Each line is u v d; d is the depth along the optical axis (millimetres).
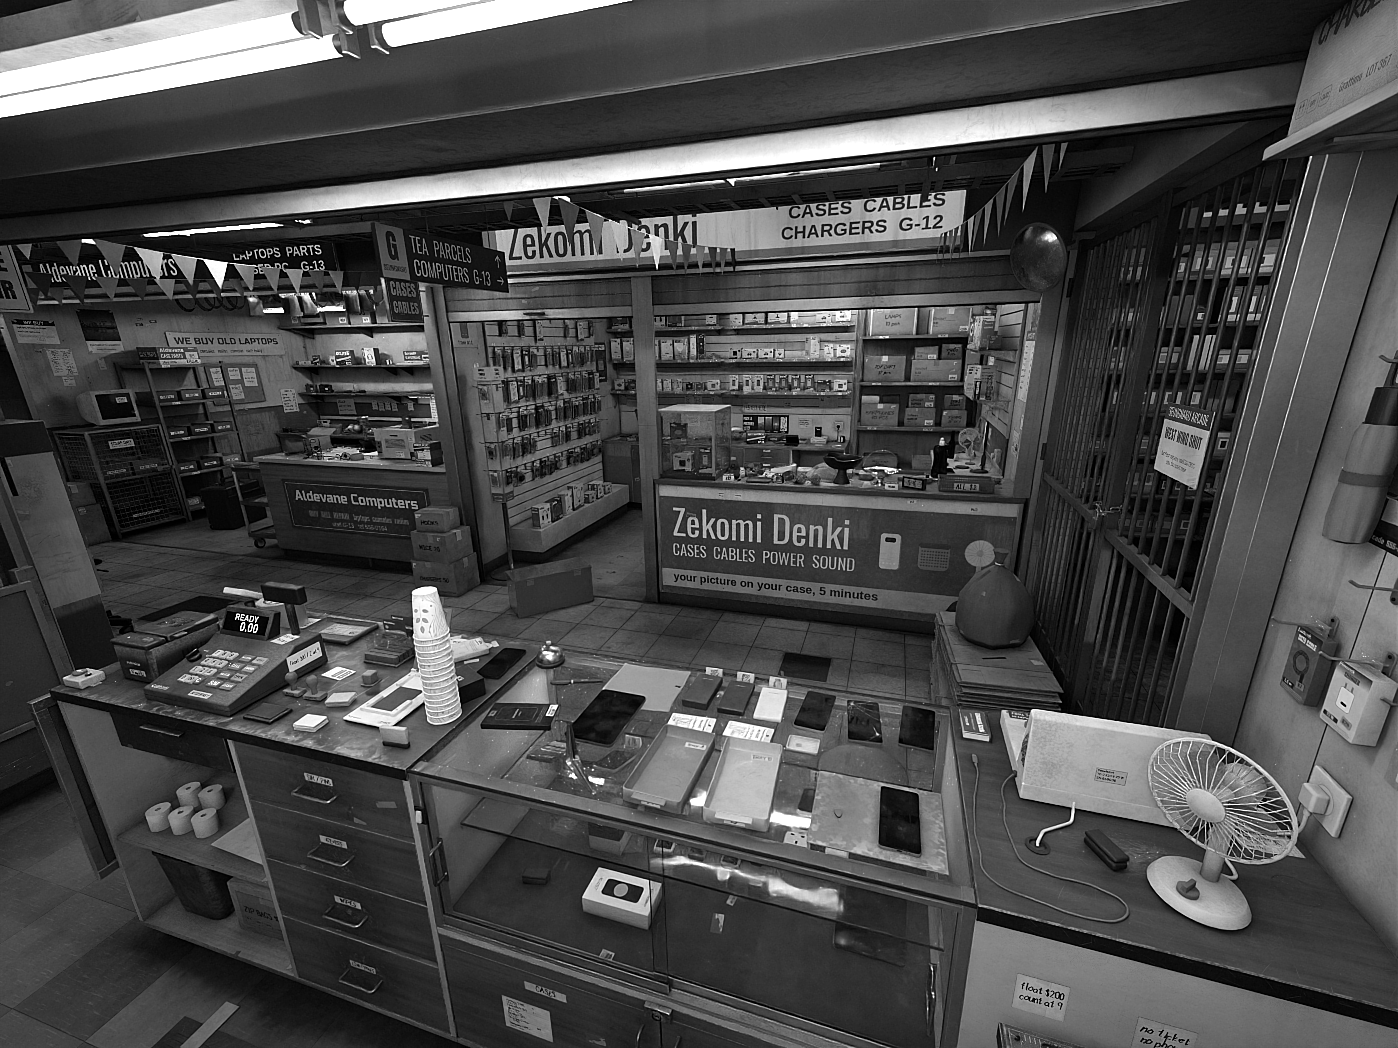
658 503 4165
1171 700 1404
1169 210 1989
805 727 1411
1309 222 1064
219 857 1732
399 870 1433
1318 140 894
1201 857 1060
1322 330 1099
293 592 1655
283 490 5247
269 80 1290
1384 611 980
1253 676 1297
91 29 982
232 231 4331
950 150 1201
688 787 1198
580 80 1101
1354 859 1005
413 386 8000
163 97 1382
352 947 1591
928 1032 1050
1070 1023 992
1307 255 1076
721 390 6642
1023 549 3498
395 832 1396
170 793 1945
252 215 1740
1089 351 2739
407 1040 1650
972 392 4712
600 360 6618
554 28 1089
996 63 1003
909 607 3841
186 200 1795
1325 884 1009
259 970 1846
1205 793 901
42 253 4116
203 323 7139
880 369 5855
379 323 7530
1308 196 1091
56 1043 1675
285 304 5418
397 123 1231
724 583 4192
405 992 1576
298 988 1791
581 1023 1391
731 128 1271
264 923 1826
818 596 4008
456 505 4659
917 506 3650
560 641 3834
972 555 3630
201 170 1527
